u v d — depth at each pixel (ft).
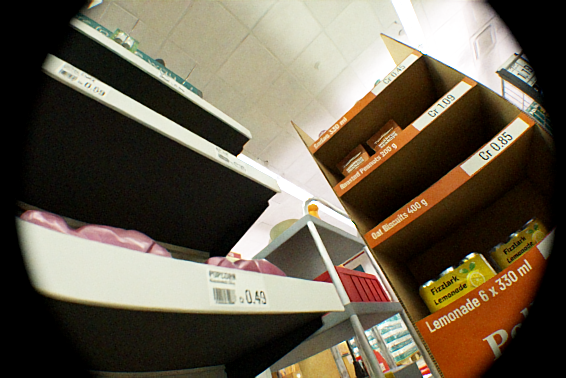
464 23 9.744
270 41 8.282
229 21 7.423
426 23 9.353
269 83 9.407
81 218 1.165
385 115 3.278
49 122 0.793
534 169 2.204
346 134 3.310
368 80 10.666
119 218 1.253
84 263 0.390
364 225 2.819
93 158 0.968
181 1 6.573
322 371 6.864
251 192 1.434
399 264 2.862
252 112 10.080
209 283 0.575
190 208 1.371
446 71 2.554
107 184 1.082
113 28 6.407
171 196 1.264
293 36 8.384
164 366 0.937
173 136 1.003
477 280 1.753
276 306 0.694
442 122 2.438
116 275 0.423
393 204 3.385
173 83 1.515
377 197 3.103
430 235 2.690
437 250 2.994
